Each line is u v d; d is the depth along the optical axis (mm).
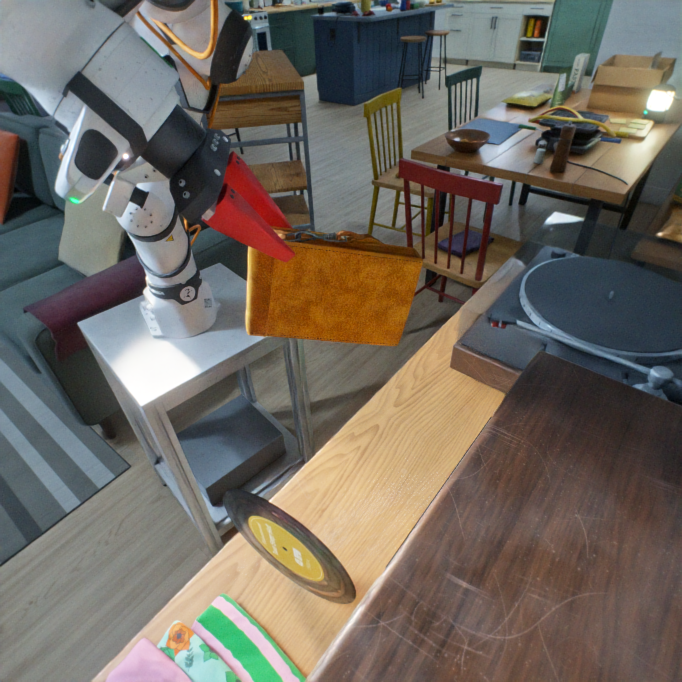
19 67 295
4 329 1631
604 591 337
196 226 1071
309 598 519
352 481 634
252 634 481
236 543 572
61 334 1363
